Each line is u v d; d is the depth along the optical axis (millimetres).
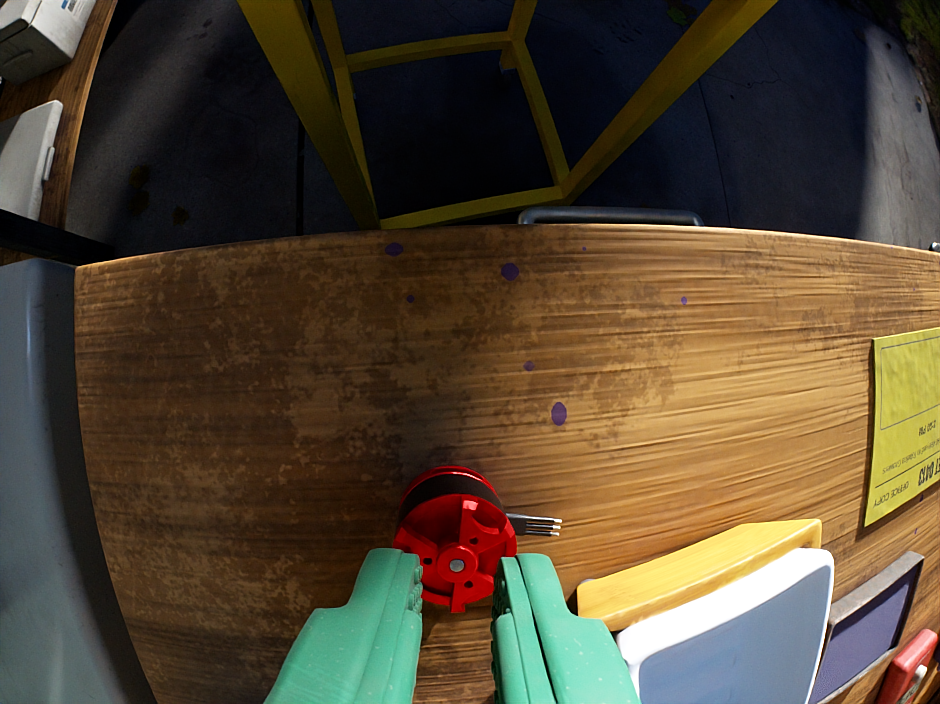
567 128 1064
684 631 84
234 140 997
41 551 169
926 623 152
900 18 1281
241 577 123
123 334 121
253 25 220
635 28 1093
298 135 1012
